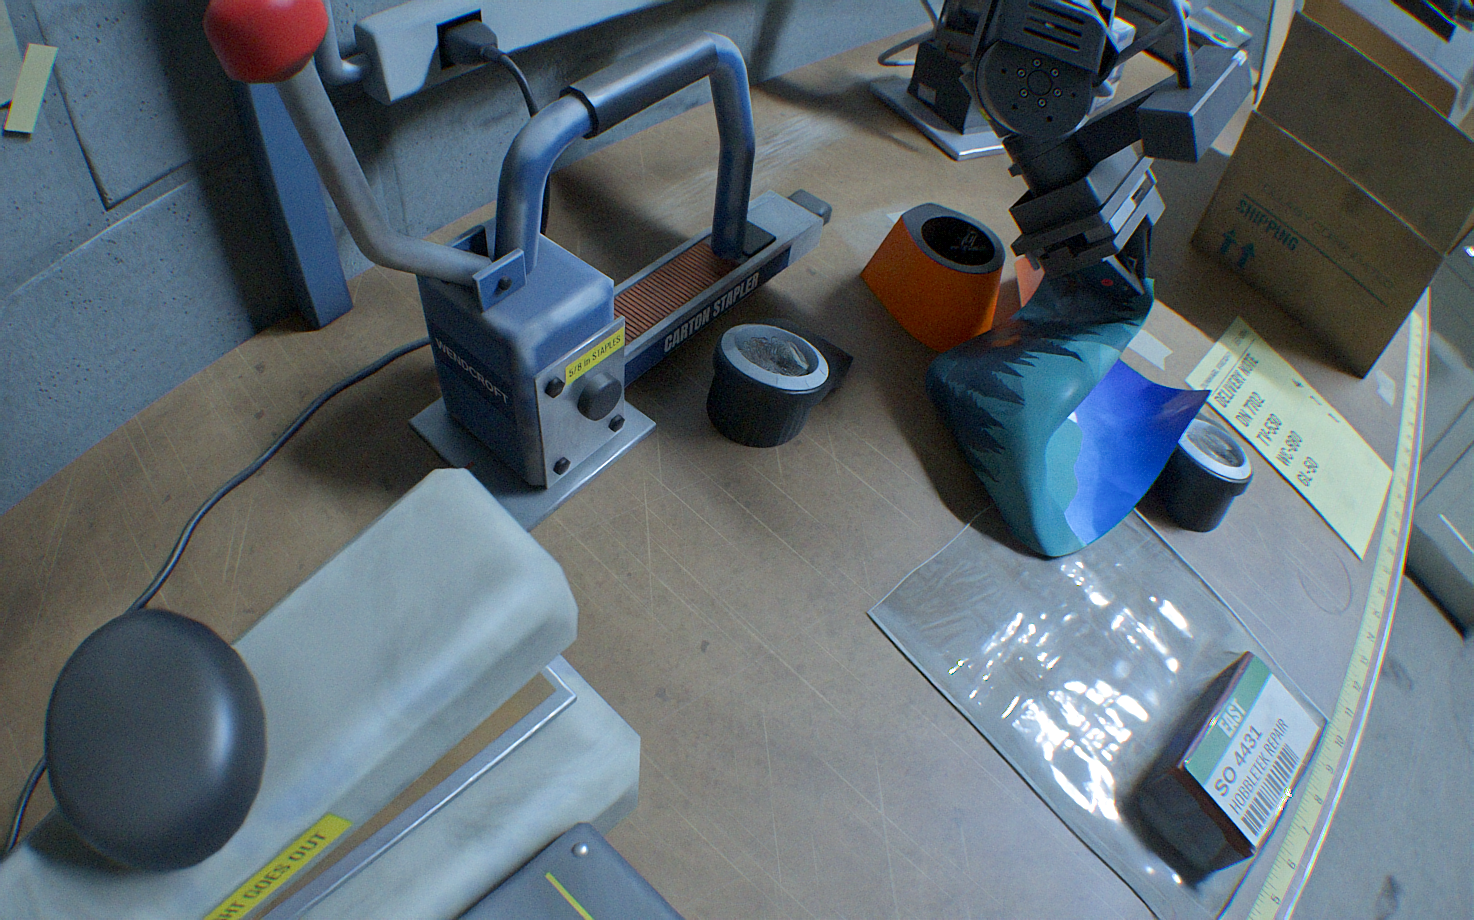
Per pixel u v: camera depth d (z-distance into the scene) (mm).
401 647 212
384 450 489
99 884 178
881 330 562
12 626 401
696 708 402
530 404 408
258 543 447
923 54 717
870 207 649
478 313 386
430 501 234
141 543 443
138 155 401
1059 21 325
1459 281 1041
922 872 352
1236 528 472
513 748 302
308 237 491
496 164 628
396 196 579
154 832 151
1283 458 509
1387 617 427
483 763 297
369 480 476
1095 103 794
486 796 294
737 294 548
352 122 506
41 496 459
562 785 298
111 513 454
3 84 302
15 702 373
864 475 489
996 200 672
